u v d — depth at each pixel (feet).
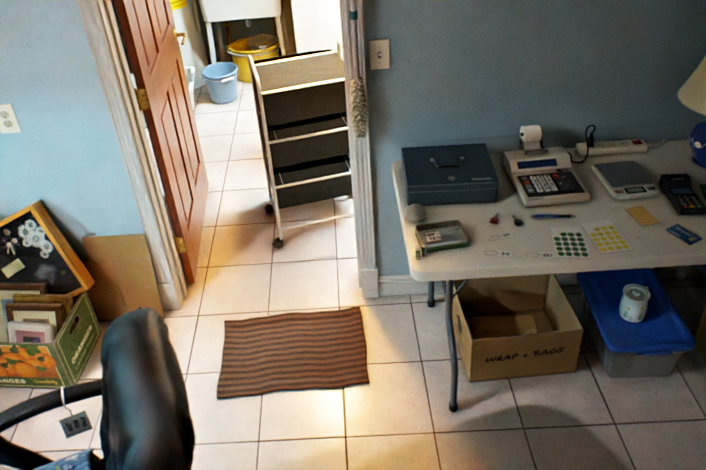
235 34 16.881
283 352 8.694
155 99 8.632
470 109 7.821
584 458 7.103
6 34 7.351
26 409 5.405
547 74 7.565
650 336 7.582
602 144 7.774
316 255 10.296
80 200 8.600
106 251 8.954
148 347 4.608
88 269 9.101
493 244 6.616
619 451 7.134
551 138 8.030
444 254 6.557
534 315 8.841
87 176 8.391
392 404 7.893
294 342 8.822
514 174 7.410
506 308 8.862
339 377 8.263
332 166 10.551
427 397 7.938
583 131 7.973
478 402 7.808
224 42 17.002
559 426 7.455
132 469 4.011
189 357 8.802
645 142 8.050
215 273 10.158
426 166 7.388
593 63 7.486
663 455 7.051
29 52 7.467
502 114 7.854
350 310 9.198
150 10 8.888
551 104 7.776
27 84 7.687
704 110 6.822
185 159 10.227
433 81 7.625
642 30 7.266
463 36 7.321
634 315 7.673
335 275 9.873
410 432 7.558
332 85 9.768
